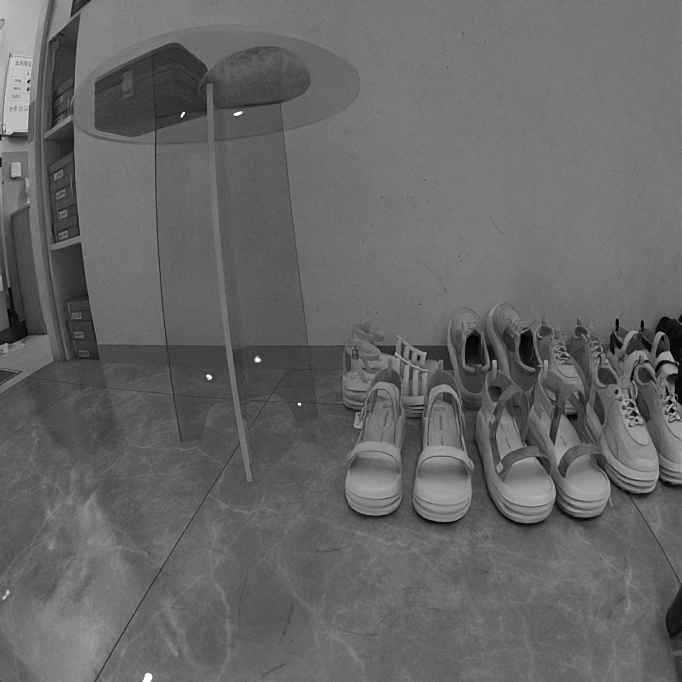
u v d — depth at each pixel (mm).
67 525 443
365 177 866
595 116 708
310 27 769
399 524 490
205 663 295
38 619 267
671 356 666
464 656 297
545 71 705
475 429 663
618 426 495
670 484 426
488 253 869
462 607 353
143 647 295
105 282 1078
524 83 727
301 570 424
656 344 706
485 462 555
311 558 442
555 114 733
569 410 671
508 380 617
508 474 499
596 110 702
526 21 673
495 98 754
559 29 658
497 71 732
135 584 375
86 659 252
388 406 691
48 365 1168
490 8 682
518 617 324
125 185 965
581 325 839
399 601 374
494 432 545
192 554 438
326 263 944
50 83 920
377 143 837
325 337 1003
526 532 438
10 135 1313
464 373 722
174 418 795
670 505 387
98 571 379
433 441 588
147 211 979
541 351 810
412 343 969
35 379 1029
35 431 700
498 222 842
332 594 389
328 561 437
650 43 582
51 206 1048
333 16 753
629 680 195
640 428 466
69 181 1007
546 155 770
